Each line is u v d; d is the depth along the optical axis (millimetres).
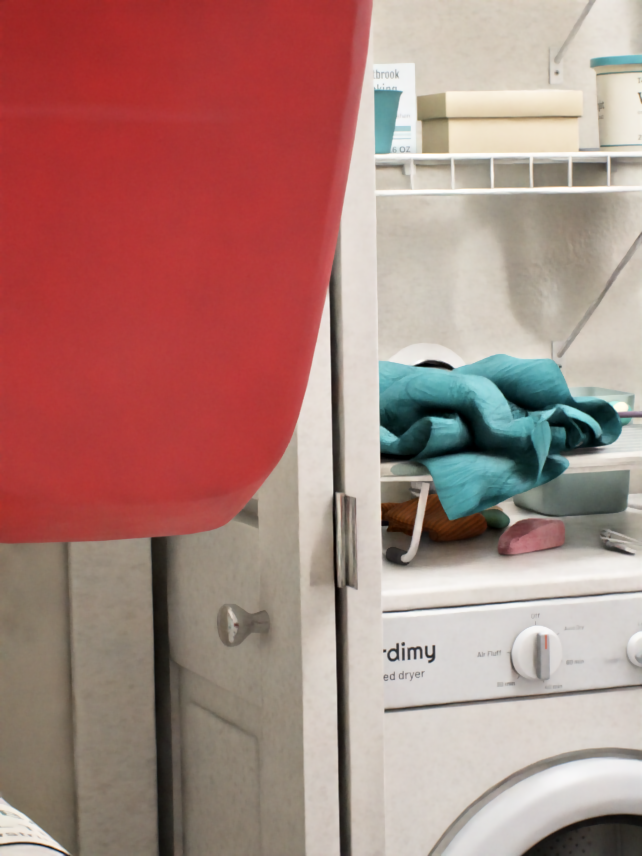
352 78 247
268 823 1861
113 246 237
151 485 248
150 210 238
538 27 3277
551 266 3315
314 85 245
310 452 1765
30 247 233
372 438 1781
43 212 233
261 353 249
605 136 3003
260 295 247
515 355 3308
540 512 3037
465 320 3277
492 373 2656
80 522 248
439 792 2513
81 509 246
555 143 2912
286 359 251
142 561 2032
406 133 3070
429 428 2569
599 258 3339
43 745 2033
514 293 3299
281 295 248
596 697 2568
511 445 2591
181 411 246
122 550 2025
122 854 2048
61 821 2045
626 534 2849
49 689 2031
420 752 2502
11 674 2018
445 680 2498
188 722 2037
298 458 1762
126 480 246
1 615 2011
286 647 1804
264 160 243
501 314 3295
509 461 2590
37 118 231
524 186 3291
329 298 1791
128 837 2049
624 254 3352
